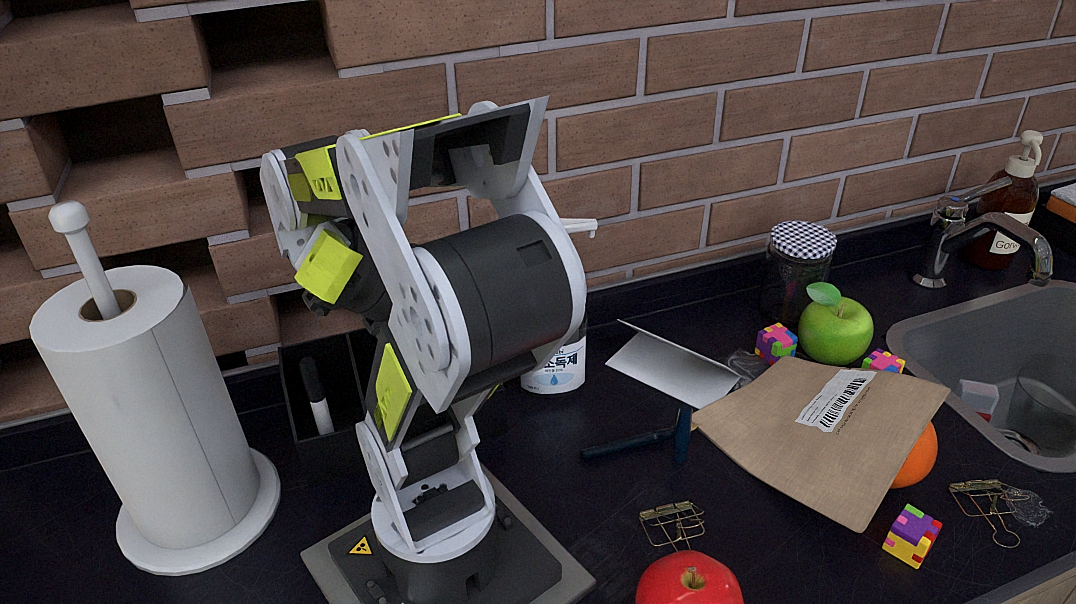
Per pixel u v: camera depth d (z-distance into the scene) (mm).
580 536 633
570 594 575
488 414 712
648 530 636
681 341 848
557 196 770
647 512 642
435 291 273
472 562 534
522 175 303
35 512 662
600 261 840
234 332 727
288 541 634
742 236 896
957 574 589
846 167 892
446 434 515
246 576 606
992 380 974
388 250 291
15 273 641
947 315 871
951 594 575
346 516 656
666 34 713
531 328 287
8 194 581
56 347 489
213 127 611
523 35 660
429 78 653
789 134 837
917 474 623
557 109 718
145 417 531
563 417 752
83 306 529
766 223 898
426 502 524
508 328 280
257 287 709
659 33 710
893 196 952
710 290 907
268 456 716
